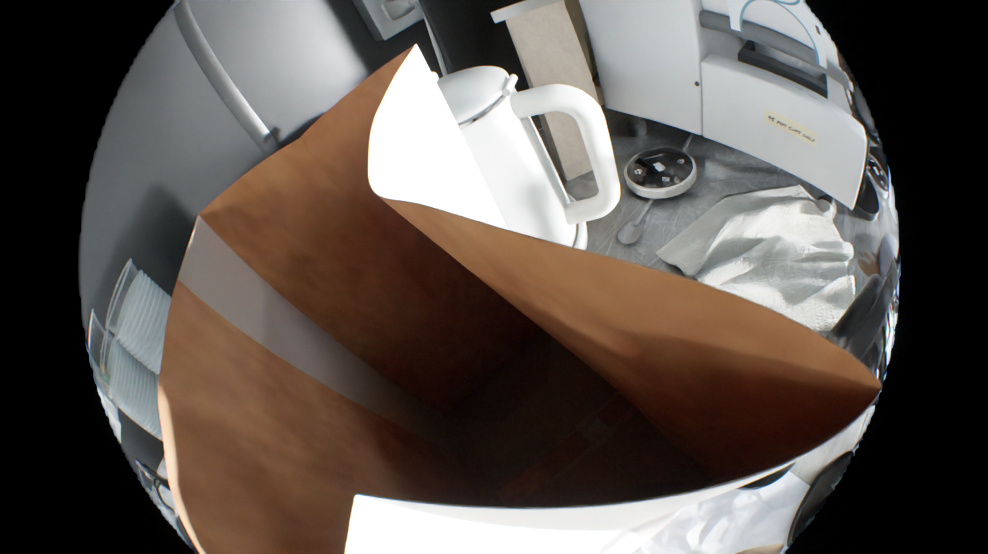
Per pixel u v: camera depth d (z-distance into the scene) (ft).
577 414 1.015
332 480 0.394
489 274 0.325
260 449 0.318
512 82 0.909
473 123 0.892
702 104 1.194
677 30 1.010
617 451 0.901
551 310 0.296
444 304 0.856
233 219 0.503
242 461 0.269
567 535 0.333
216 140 1.181
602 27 1.266
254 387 0.388
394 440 0.670
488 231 0.210
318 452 0.418
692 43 1.006
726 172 1.342
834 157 0.775
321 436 0.452
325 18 1.231
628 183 1.453
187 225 1.234
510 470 0.976
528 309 0.376
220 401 0.306
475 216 0.585
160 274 1.198
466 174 0.599
